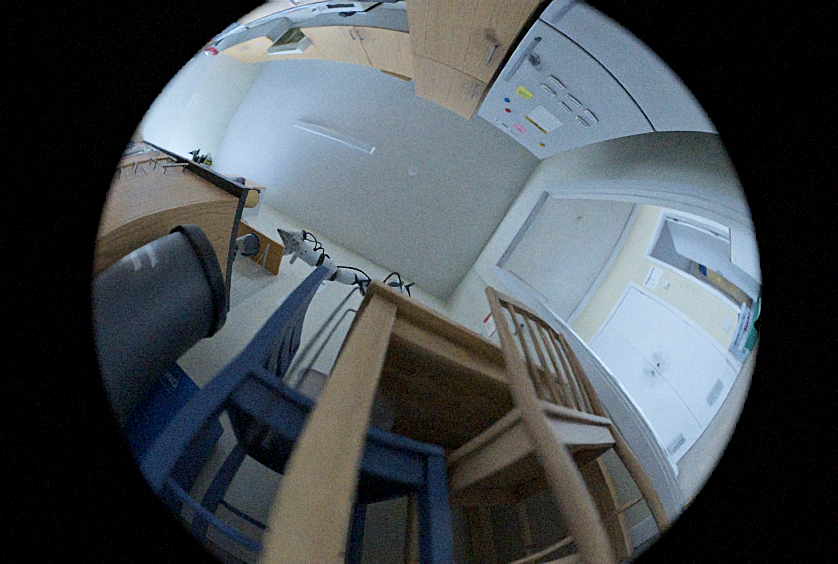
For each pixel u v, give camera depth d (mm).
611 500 171
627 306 1787
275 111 1478
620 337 1739
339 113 1630
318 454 138
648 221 1659
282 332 340
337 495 112
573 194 1148
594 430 266
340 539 73
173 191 239
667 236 2010
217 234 466
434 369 559
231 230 536
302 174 1912
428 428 681
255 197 591
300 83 1338
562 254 2293
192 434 88
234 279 884
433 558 114
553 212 2092
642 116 213
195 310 227
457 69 674
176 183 268
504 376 503
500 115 891
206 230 401
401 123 1732
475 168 1940
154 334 118
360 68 1353
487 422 673
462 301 2102
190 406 110
